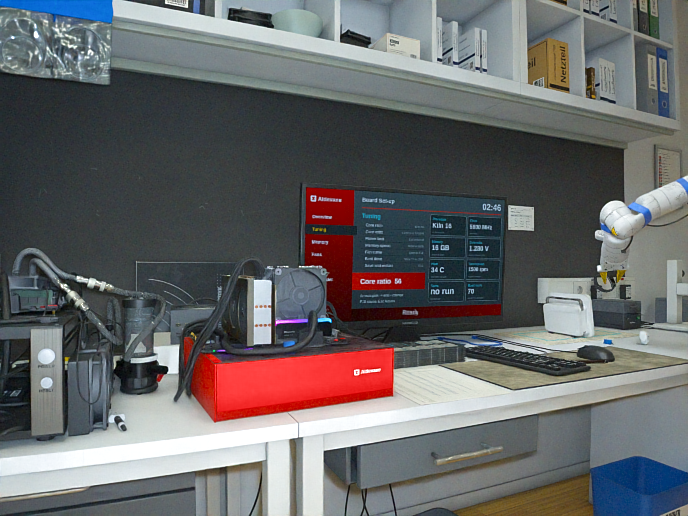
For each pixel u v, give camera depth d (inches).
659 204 47.51
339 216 56.43
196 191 60.12
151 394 38.90
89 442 28.11
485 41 65.37
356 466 39.75
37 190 52.83
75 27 47.95
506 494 80.69
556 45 71.38
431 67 61.18
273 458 32.14
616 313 79.31
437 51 61.97
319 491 33.49
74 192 54.40
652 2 82.83
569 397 44.20
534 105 70.08
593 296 85.17
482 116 77.96
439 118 75.46
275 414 34.23
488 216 63.72
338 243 56.53
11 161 51.76
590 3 74.92
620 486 57.31
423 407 36.55
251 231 62.98
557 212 86.00
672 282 79.62
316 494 33.39
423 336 71.37
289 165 65.20
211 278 60.07
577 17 73.65
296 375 35.06
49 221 53.32
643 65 80.67
